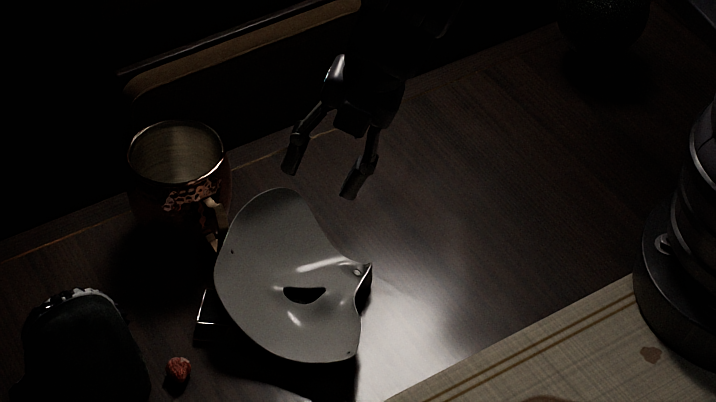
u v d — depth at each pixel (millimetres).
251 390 1094
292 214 1189
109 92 1344
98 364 1006
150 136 1184
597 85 1381
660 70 1400
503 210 1247
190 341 1130
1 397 1085
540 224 1235
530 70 1397
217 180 1148
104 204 1246
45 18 1709
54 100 1803
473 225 1233
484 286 1179
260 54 1368
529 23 2267
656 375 1109
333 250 1187
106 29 1775
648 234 1161
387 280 1182
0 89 1741
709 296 1108
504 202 1255
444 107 1352
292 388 1096
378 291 1173
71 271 1185
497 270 1193
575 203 1255
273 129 1465
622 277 1189
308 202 1252
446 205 1251
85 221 1230
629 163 1296
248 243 1158
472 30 2195
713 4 1157
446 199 1257
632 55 1417
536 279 1186
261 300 1133
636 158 1301
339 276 1167
